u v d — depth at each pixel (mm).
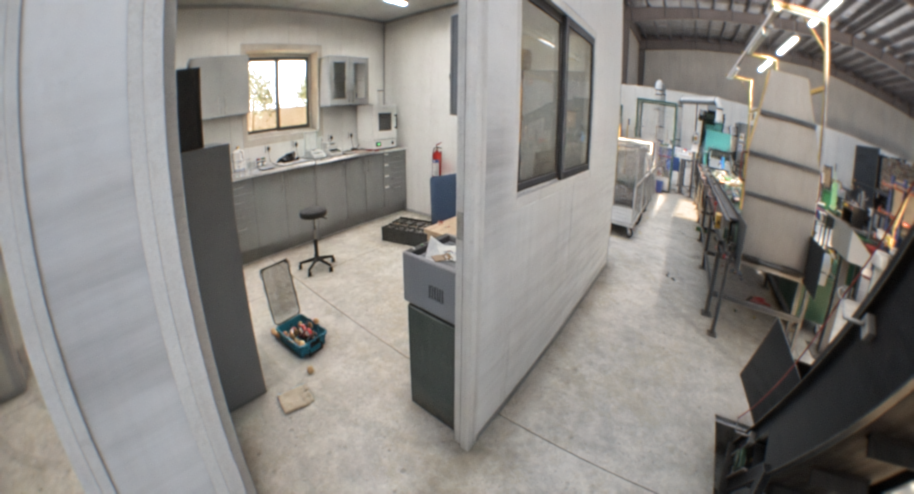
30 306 276
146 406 511
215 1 3111
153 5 411
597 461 1660
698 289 3432
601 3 2565
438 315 1795
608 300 3265
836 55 12984
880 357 388
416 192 5795
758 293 3271
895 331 338
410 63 5326
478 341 1635
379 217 5590
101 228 410
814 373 755
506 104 1512
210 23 3221
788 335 2344
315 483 1507
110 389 438
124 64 397
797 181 1944
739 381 2036
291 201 4177
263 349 2424
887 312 385
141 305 498
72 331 364
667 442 1697
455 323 1642
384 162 5396
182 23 2918
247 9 3581
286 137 4483
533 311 2194
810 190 1868
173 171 602
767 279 3353
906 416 289
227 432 788
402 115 5662
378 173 5334
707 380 2111
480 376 1734
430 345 1870
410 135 5631
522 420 1963
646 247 4643
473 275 1498
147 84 442
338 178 4734
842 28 9998
